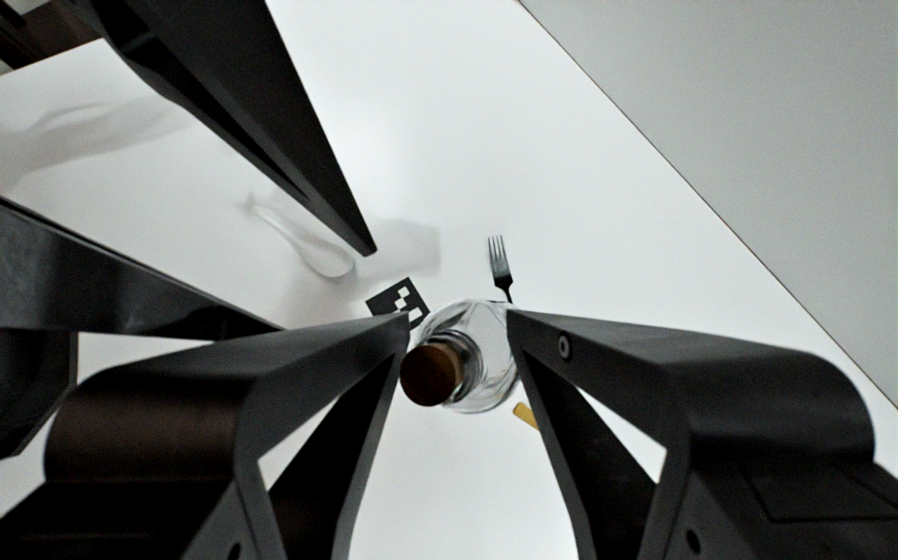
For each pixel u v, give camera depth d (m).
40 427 0.405
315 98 0.555
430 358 0.088
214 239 0.480
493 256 0.471
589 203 0.495
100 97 0.557
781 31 0.335
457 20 0.606
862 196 0.343
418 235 0.481
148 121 0.542
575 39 0.554
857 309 0.395
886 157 0.315
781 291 0.454
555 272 0.463
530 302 0.451
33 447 0.401
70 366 0.420
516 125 0.537
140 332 0.060
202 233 0.483
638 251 0.472
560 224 0.485
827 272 0.404
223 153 0.523
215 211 0.493
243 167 0.516
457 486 0.387
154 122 0.541
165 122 0.541
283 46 0.067
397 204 0.496
